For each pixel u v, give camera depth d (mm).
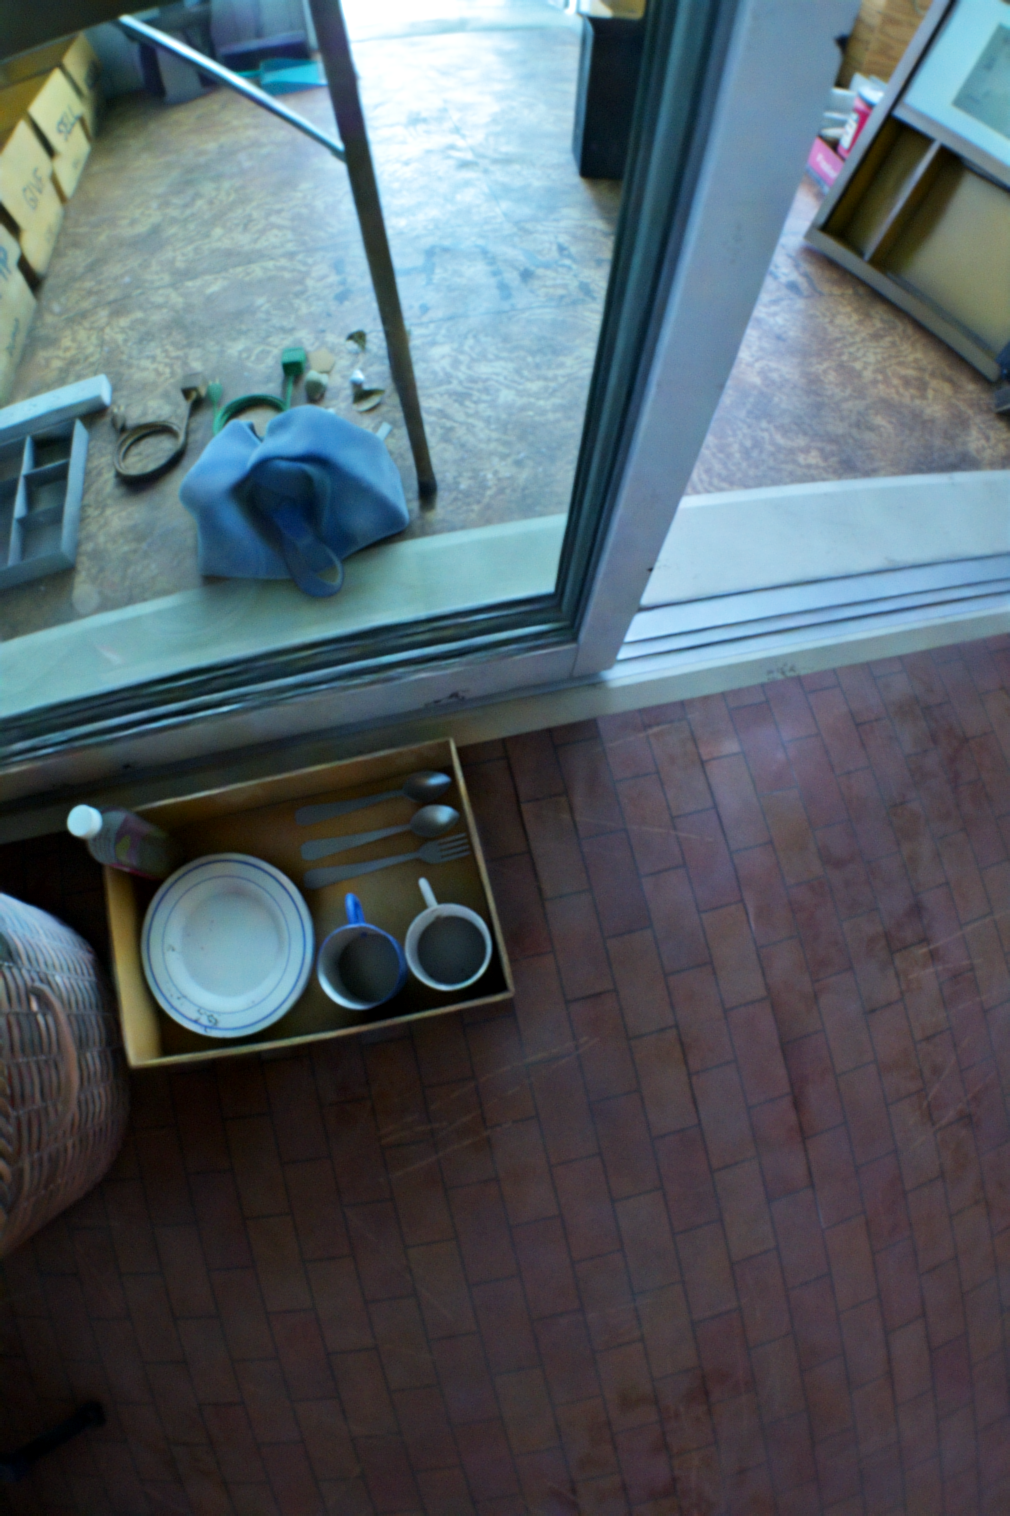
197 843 758
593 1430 544
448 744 721
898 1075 666
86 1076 565
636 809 773
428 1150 655
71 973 619
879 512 902
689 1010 700
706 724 806
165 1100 668
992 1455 482
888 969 706
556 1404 557
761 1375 558
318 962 625
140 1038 634
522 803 776
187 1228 621
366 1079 679
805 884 742
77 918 732
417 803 773
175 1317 585
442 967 709
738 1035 689
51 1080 502
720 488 923
